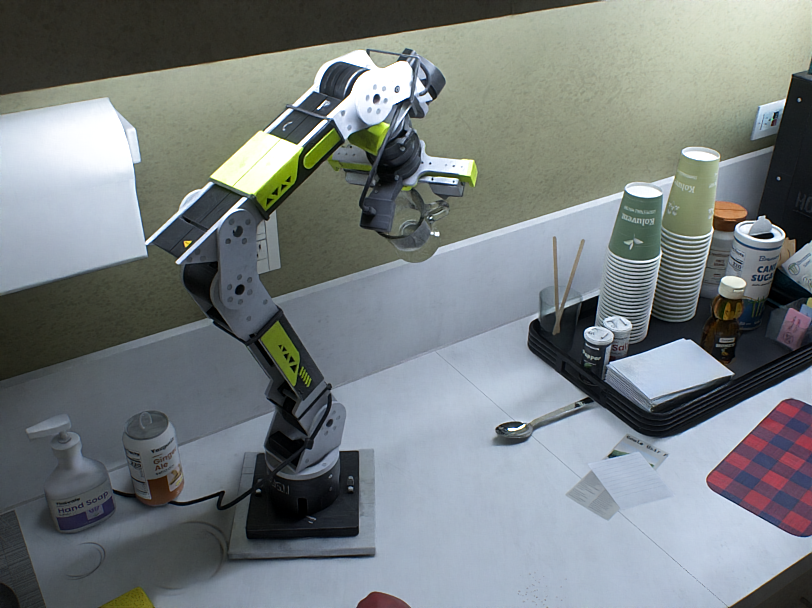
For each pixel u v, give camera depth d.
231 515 1.099
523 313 1.507
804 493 1.137
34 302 1.019
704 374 1.285
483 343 1.440
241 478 1.137
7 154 0.802
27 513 1.100
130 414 1.145
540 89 1.311
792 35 1.600
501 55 1.239
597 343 1.285
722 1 1.449
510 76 1.266
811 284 1.491
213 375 1.192
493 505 1.117
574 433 1.242
